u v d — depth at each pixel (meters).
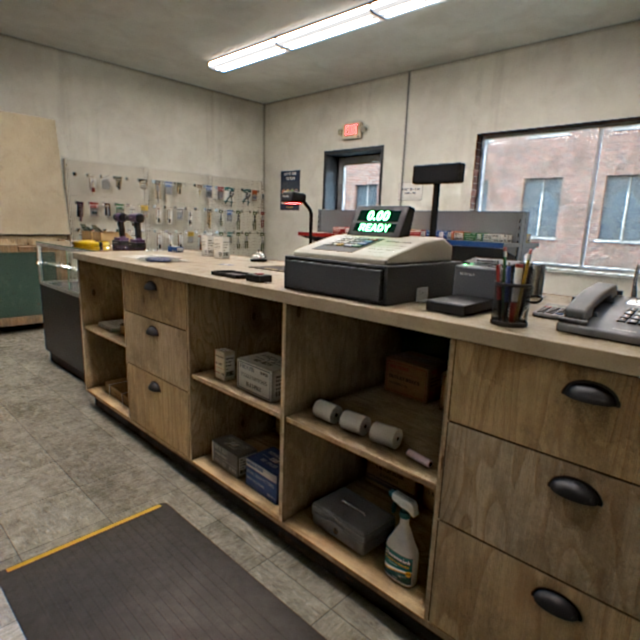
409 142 5.803
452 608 1.211
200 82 6.465
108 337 2.571
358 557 1.508
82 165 5.712
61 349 3.519
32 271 4.585
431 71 5.486
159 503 1.955
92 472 2.171
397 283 1.288
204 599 1.452
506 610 1.105
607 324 0.983
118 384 2.801
